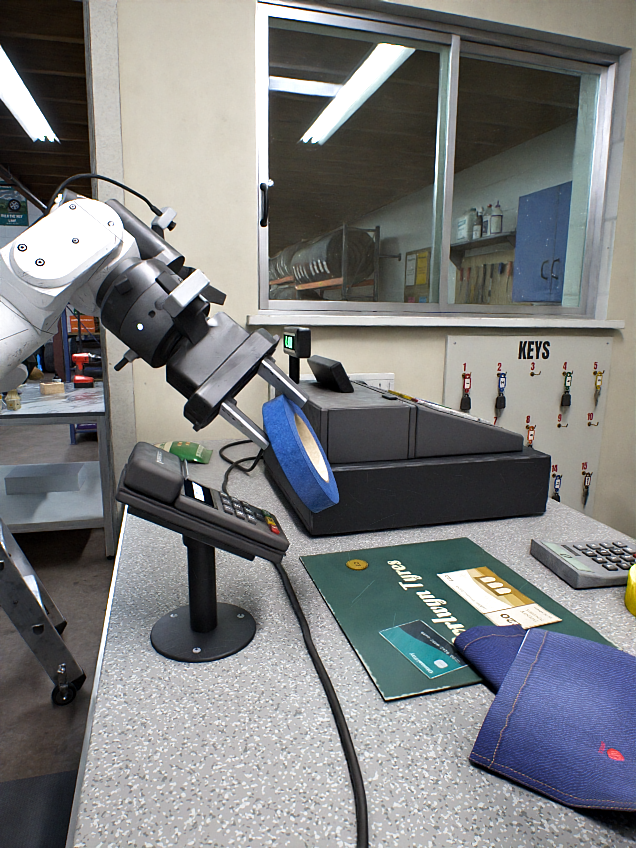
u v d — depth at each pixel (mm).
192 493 533
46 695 1852
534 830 356
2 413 2642
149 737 433
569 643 514
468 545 797
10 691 1866
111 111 1242
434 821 363
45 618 1765
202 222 1353
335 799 380
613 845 345
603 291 1731
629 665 479
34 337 510
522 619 602
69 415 2687
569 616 610
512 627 569
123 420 1385
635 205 1673
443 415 872
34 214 11064
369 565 731
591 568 701
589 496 1826
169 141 1297
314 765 409
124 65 1240
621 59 1608
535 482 909
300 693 488
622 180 1644
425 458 879
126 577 696
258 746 426
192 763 409
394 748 426
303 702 476
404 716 461
